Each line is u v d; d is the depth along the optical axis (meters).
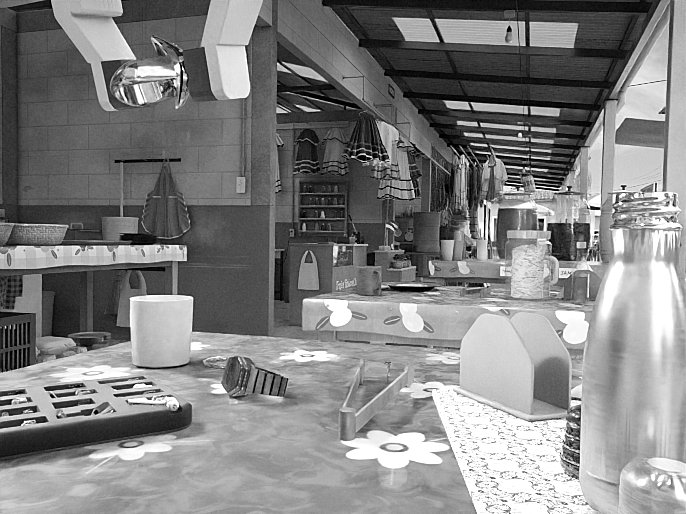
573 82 7.112
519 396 0.570
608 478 0.356
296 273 6.357
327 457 0.466
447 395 0.643
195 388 0.672
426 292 1.983
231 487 0.408
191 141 4.696
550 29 5.706
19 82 5.160
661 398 0.342
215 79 0.210
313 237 8.881
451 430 0.525
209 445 0.489
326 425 0.546
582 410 0.380
